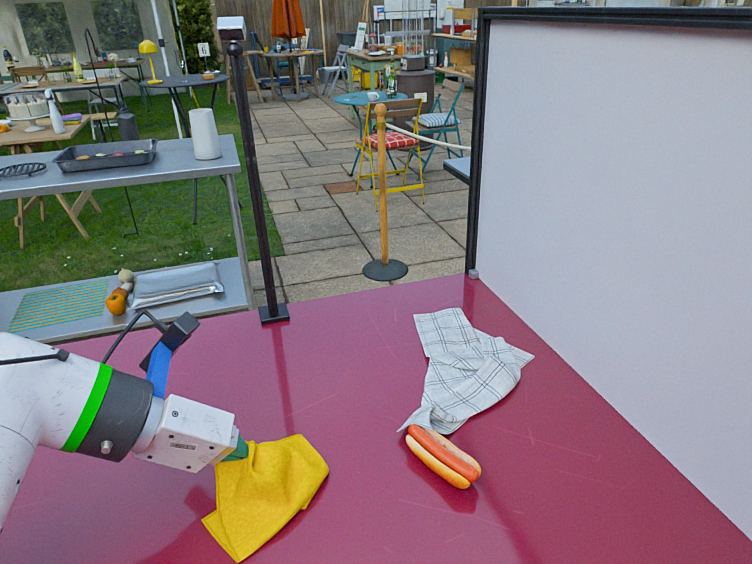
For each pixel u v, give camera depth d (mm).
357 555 633
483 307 1132
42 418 543
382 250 3081
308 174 4990
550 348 993
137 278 2563
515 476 730
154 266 3311
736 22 523
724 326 620
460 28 9313
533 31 882
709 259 625
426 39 11719
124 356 1014
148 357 729
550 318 980
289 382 928
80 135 6876
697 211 629
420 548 639
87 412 565
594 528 655
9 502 492
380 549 639
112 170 2081
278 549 644
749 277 578
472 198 1169
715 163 595
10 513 701
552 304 966
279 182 4794
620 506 682
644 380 766
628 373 797
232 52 869
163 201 4423
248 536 656
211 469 759
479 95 1065
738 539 634
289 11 8285
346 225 3821
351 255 3366
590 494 700
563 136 852
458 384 894
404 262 3254
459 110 7594
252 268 3247
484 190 1148
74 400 559
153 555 641
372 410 858
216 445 642
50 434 554
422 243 3496
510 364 927
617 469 735
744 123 554
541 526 660
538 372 931
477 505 691
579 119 807
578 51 783
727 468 649
